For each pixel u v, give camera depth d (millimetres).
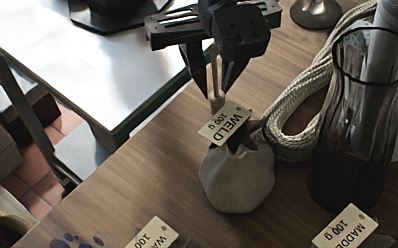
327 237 420
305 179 580
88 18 982
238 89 670
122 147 631
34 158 1700
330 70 647
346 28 685
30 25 999
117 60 918
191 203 575
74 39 963
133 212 575
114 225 568
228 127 498
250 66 692
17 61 952
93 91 878
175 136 633
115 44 944
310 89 641
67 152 1427
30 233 571
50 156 1432
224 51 478
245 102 655
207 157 543
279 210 559
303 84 631
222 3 502
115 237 559
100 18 978
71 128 1762
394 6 424
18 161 1672
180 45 592
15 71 1703
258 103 652
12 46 967
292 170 588
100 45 946
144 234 438
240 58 487
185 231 555
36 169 1672
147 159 617
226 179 524
